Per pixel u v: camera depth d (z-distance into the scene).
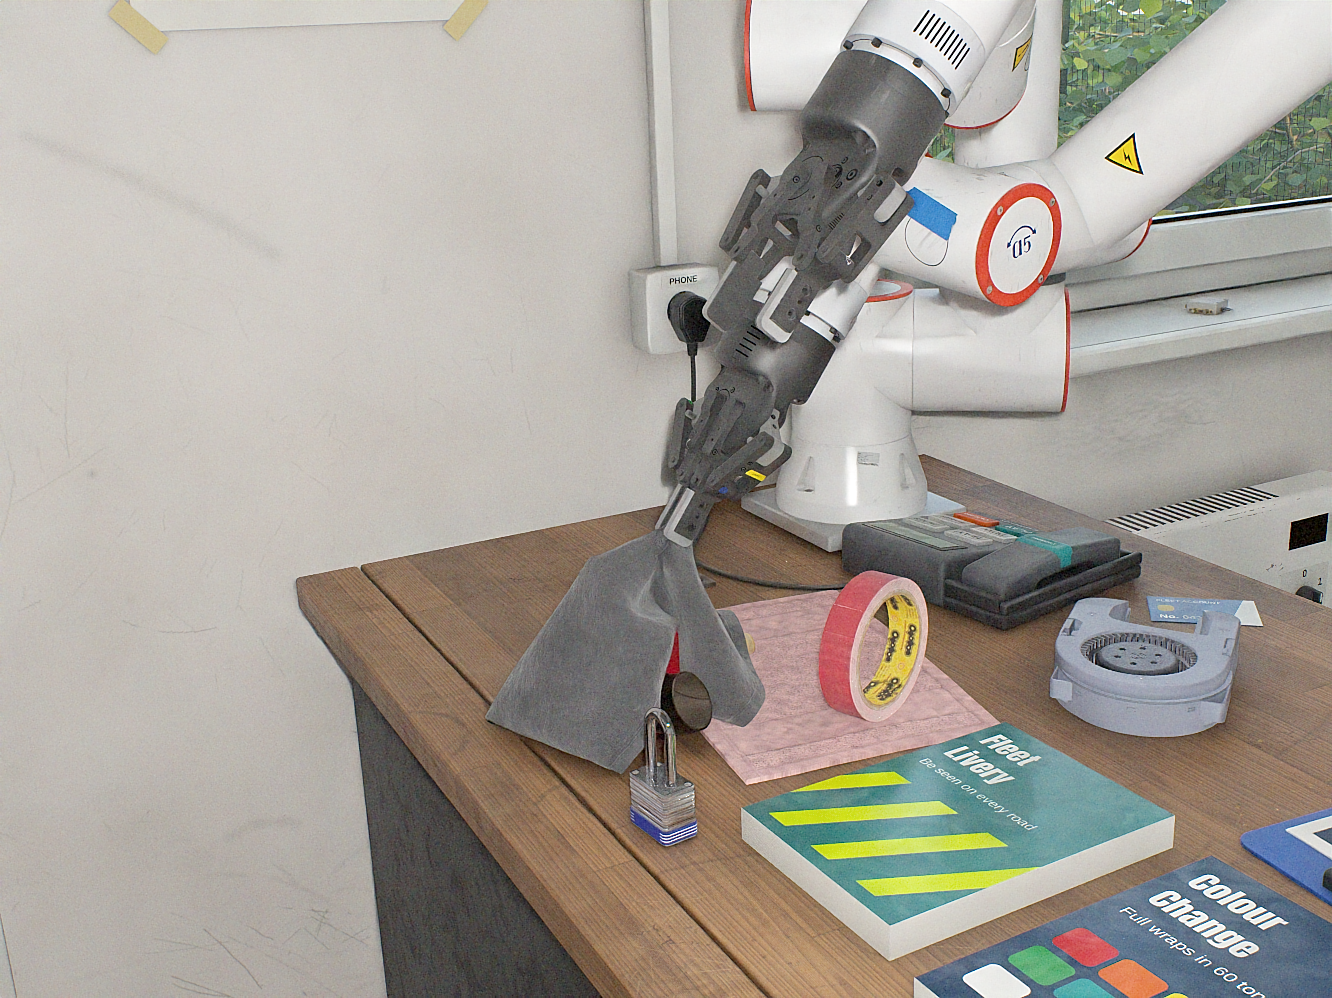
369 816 1.478
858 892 0.817
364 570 1.407
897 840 0.867
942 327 1.366
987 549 1.274
